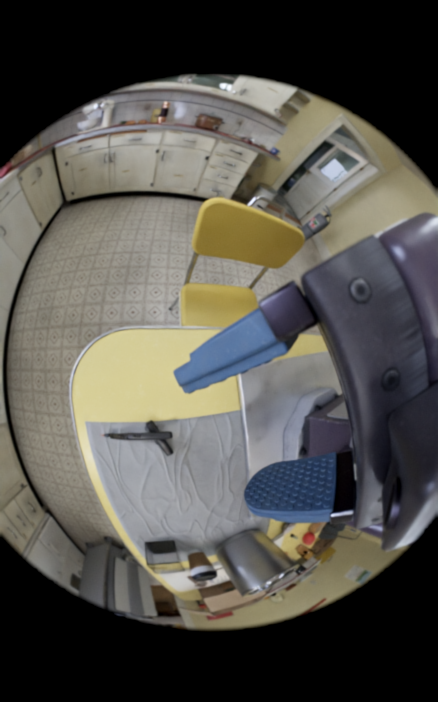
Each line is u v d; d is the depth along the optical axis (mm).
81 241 852
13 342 576
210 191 1124
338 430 190
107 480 192
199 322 623
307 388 349
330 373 395
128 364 244
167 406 256
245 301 712
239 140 484
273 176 1144
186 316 609
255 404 293
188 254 1158
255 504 54
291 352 364
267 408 301
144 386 248
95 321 869
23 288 625
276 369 321
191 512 228
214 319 646
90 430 202
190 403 269
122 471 207
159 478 226
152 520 198
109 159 461
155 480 223
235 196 1553
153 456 231
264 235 392
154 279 1039
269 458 289
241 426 294
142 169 717
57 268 768
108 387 227
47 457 569
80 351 812
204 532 223
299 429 274
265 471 77
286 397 321
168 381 262
